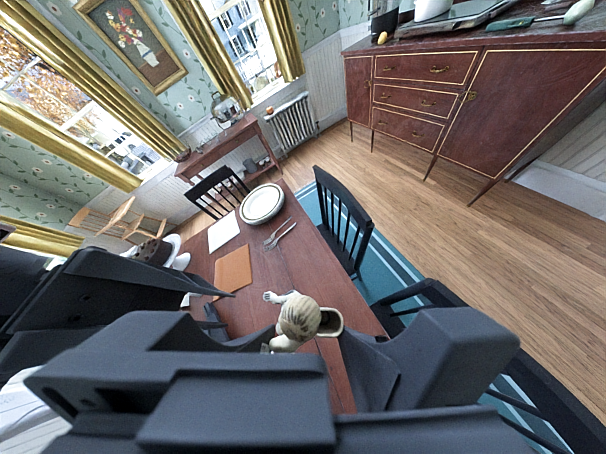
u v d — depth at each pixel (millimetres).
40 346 76
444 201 1184
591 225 798
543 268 792
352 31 1514
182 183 2151
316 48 1667
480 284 862
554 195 915
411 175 1419
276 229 662
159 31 1176
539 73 523
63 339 83
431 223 1137
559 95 511
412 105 1022
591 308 660
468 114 783
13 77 1091
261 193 784
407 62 896
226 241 737
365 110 1436
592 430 147
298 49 1538
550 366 628
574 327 654
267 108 1849
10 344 70
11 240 1152
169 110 1553
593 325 635
